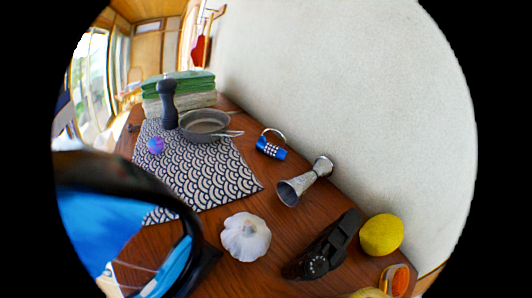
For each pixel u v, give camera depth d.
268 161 0.271
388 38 0.087
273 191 0.216
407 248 0.104
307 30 0.195
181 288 0.064
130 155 0.189
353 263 0.121
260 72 0.345
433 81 0.051
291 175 0.253
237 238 0.111
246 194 0.196
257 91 0.379
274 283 0.103
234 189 0.199
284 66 0.276
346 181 0.233
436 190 0.072
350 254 0.135
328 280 0.105
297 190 0.175
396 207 0.146
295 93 0.279
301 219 0.182
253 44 0.330
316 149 0.276
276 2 0.206
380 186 0.174
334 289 0.092
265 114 0.379
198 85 0.342
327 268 0.077
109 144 0.876
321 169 0.229
